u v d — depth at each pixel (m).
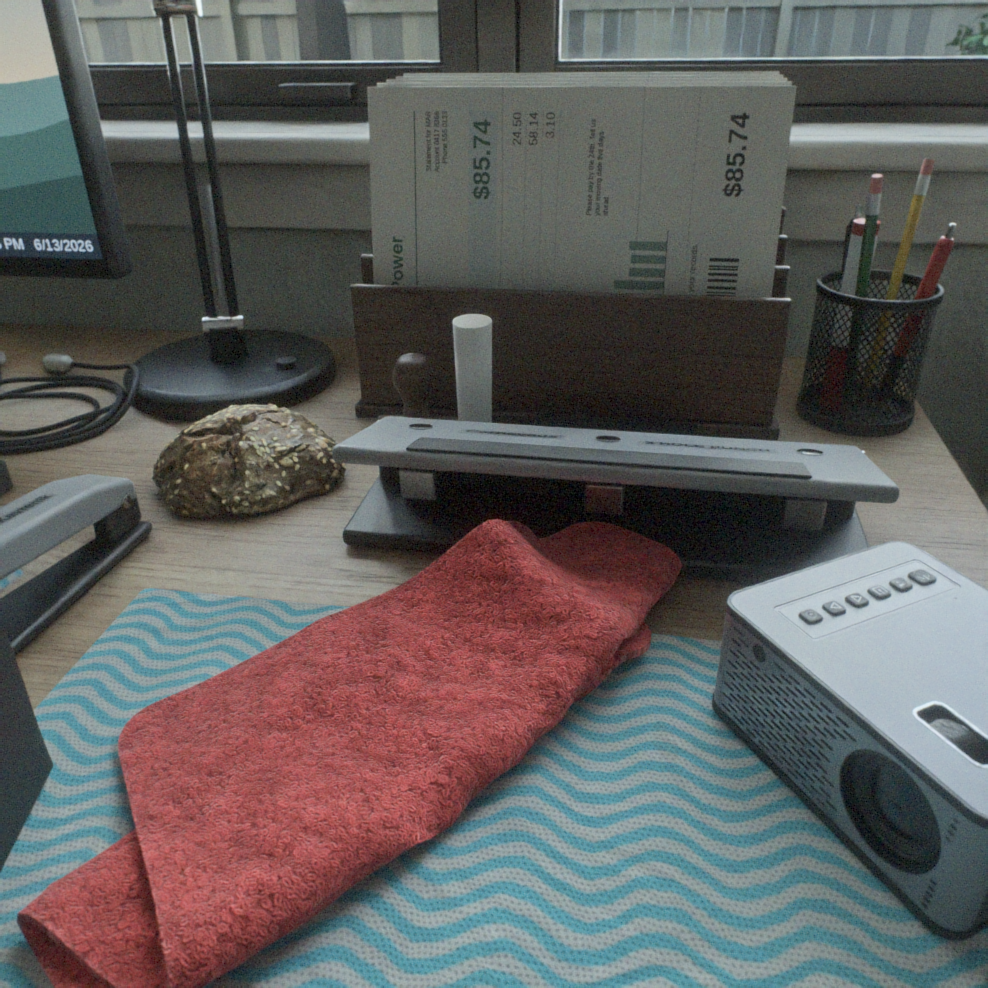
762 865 0.306
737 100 0.547
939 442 0.600
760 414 0.600
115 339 0.816
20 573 0.422
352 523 0.493
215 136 0.729
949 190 0.673
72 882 0.291
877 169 0.657
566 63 0.773
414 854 0.312
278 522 0.519
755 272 0.579
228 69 0.819
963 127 0.708
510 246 0.600
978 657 0.314
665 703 0.378
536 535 0.479
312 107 0.816
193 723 0.361
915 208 0.594
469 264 0.608
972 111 0.729
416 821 0.310
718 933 0.284
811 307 0.746
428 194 0.597
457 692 0.360
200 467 0.525
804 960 0.276
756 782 0.338
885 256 0.716
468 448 0.442
